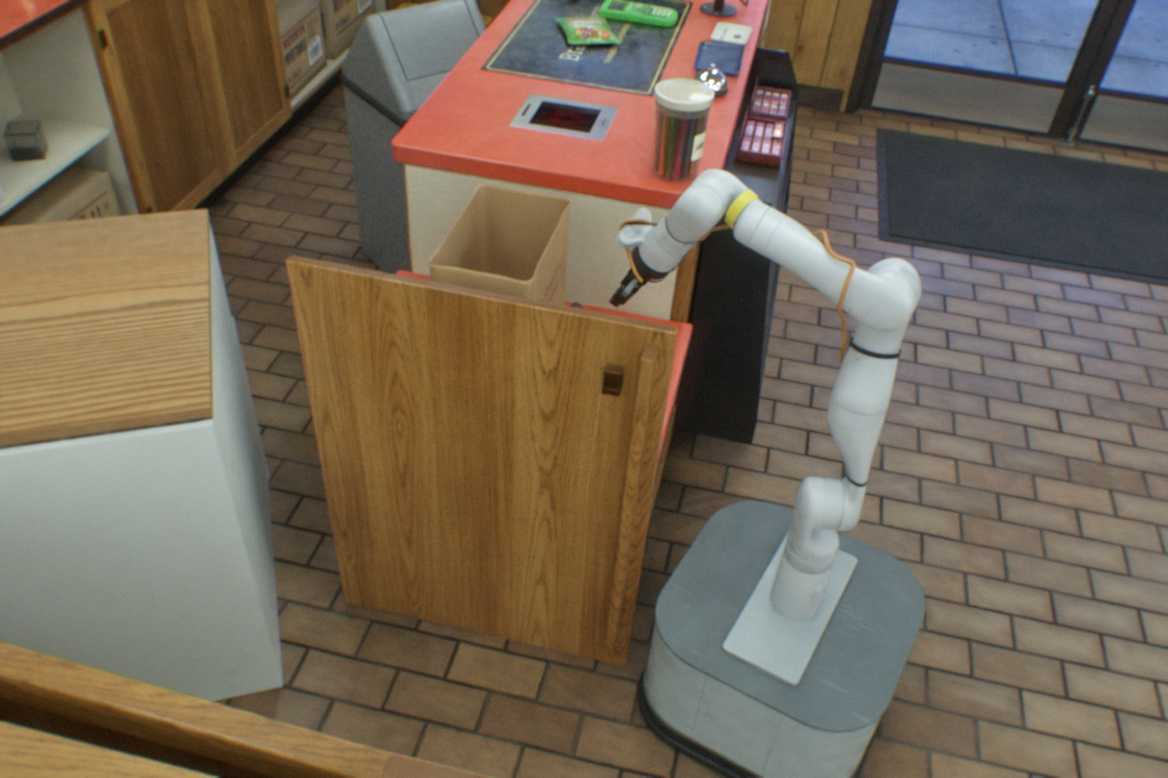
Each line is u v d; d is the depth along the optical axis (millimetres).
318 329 1697
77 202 2731
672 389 1907
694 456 2655
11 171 2576
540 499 1855
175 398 1562
